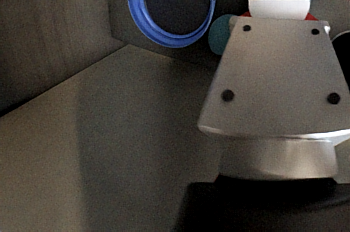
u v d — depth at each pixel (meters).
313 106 0.056
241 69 0.072
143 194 0.052
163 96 0.182
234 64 0.074
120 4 0.219
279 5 0.139
